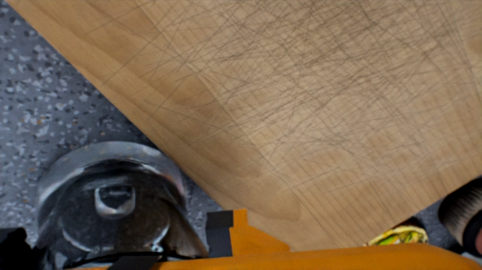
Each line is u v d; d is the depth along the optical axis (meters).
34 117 0.199
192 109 0.197
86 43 0.169
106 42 0.171
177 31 0.176
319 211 0.256
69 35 0.165
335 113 0.221
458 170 0.273
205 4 0.174
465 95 0.241
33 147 0.207
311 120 0.219
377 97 0.224
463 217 0.296
